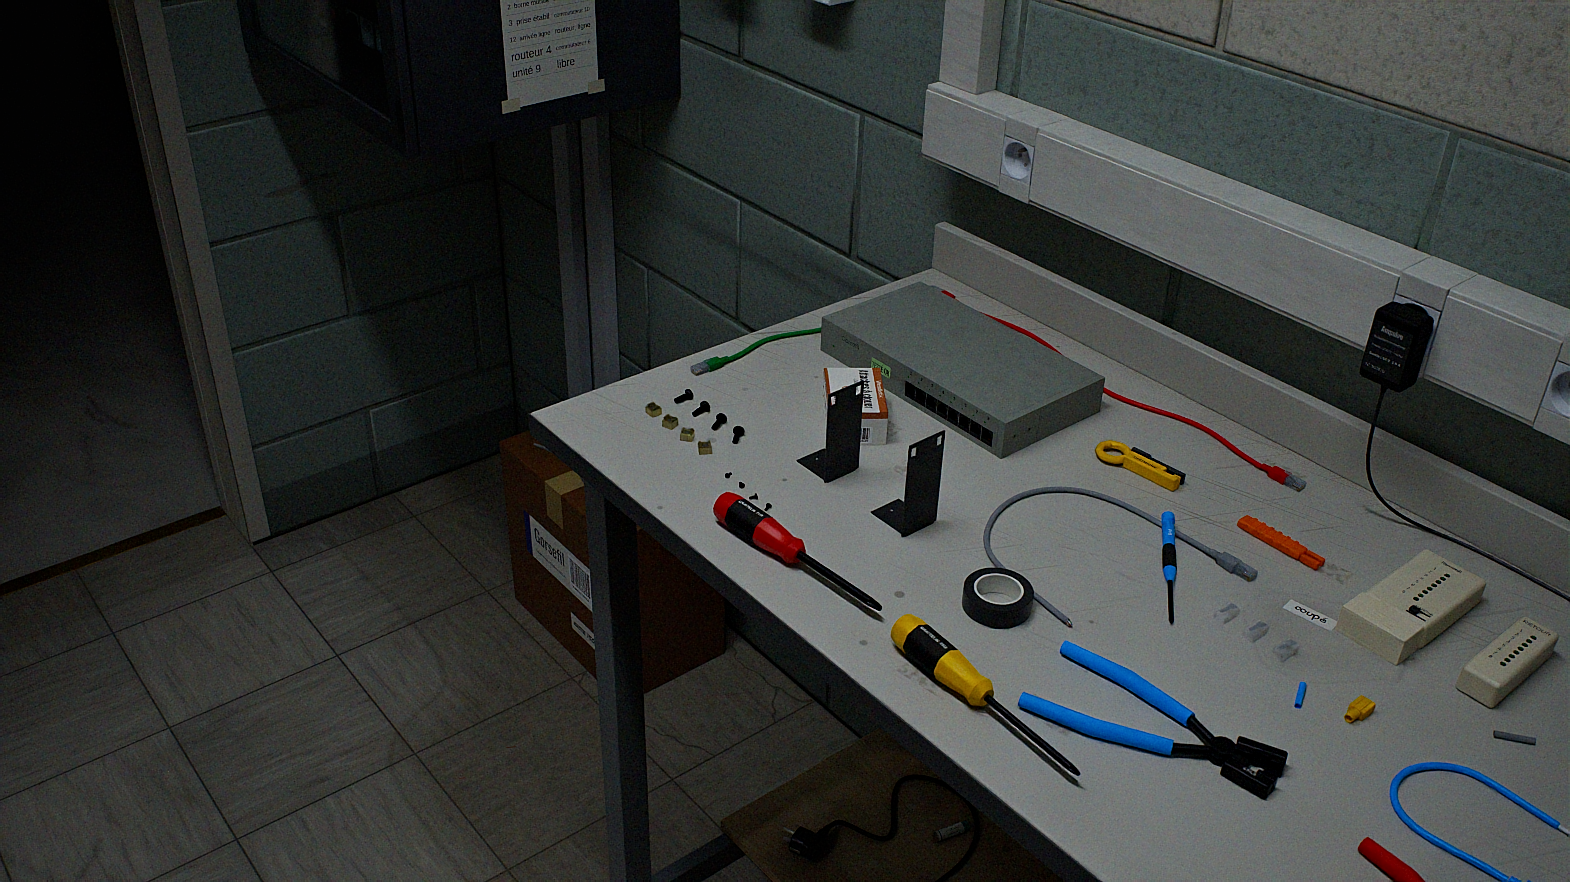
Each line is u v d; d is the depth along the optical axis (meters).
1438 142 1.223
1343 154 1.299
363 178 2.540
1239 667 1.150
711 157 2.114
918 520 1.295
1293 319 1.339
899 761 2.026
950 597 1.220
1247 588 1.239
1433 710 1.110
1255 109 1.358
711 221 2.174
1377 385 1.351
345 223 2.556
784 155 1.972
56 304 3.563
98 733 2.290
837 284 1.974
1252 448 1.433
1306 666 1.152
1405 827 1.006
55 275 3.703
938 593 1.224
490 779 2.230
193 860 2.074
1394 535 1.310
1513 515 1.258
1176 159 1.443
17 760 2.233
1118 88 1.479
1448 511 1.310
